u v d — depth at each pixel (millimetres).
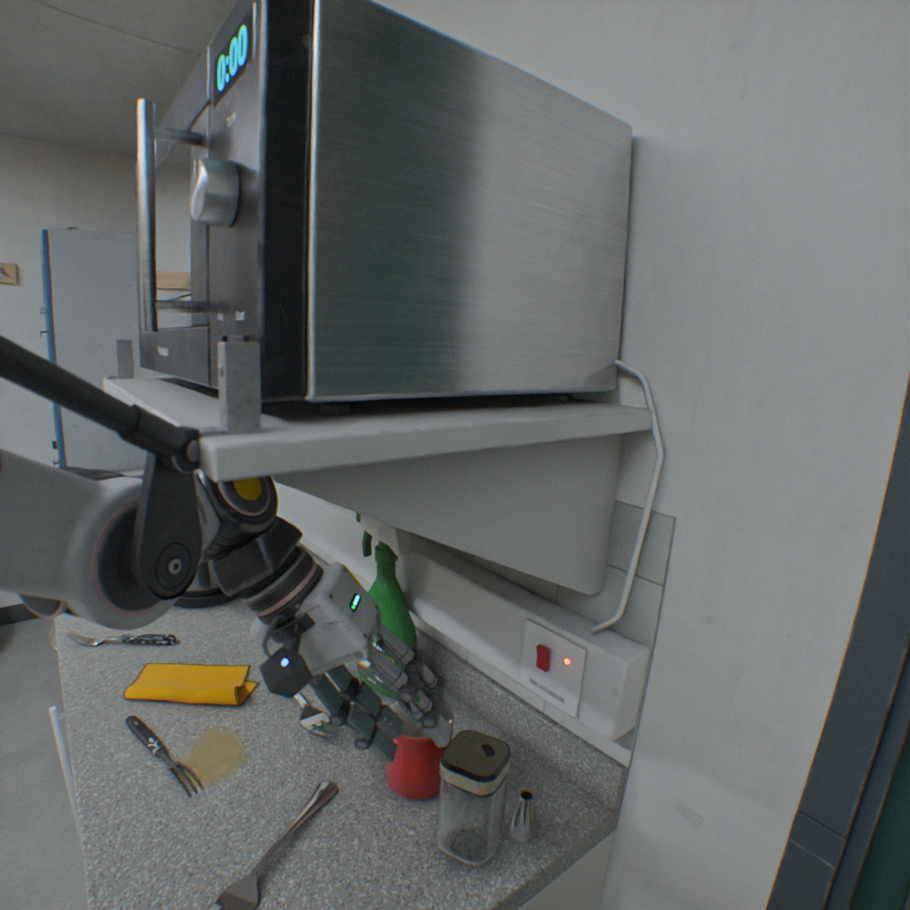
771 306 421
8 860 1335
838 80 359
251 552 393
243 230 320
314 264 324
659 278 498
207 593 1035
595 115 445
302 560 415
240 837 532
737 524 467
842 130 362
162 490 282
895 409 360
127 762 619
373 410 415
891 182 344
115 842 510
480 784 480
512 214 411
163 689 743
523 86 391
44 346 2393
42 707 1941
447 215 375
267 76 282
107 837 514
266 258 306
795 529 427
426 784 594
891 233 348
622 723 541
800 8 371
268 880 486
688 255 472
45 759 1688
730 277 445
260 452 282
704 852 515
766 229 415
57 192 2288
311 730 704
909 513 357
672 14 446
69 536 260
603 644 549
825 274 386
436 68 344
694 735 517
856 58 349
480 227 395
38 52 1508
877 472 374
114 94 1783
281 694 351
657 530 525
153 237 378
